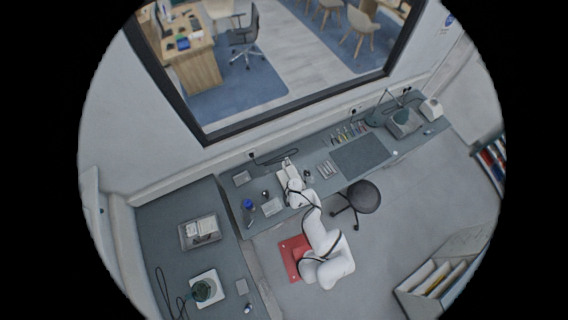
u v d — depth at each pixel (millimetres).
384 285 1835
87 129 645
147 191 1175
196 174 1276
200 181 1355
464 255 1419
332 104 1473
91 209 655
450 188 2332
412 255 1968
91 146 719
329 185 1497
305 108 1362
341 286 1833
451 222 2131
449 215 2171
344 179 1523
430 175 2410
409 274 1879
